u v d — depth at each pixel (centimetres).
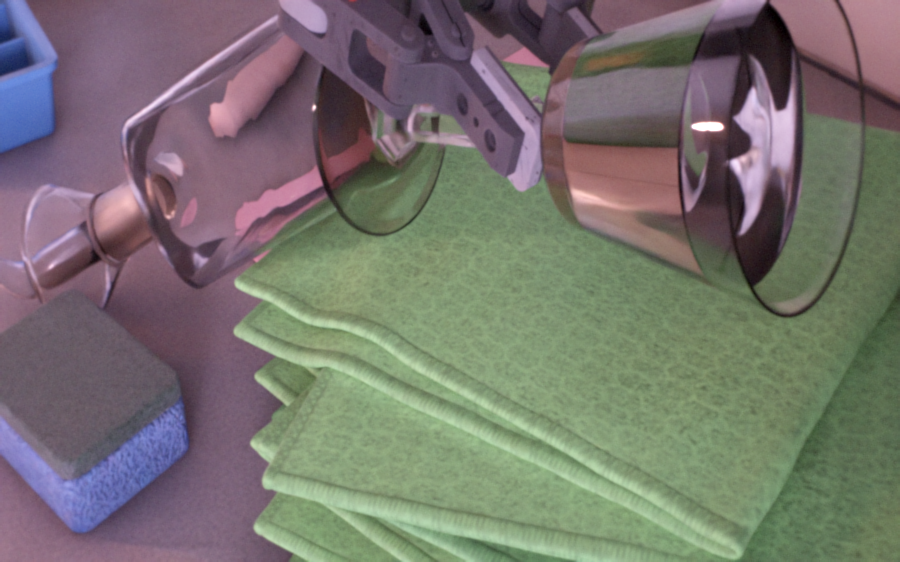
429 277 51.8
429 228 54.6
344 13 42.7
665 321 48.2
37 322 59.3
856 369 45.9
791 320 46.8
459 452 45.5
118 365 56.6
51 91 77.3
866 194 51.9
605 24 84.8
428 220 55.1
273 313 53.5
